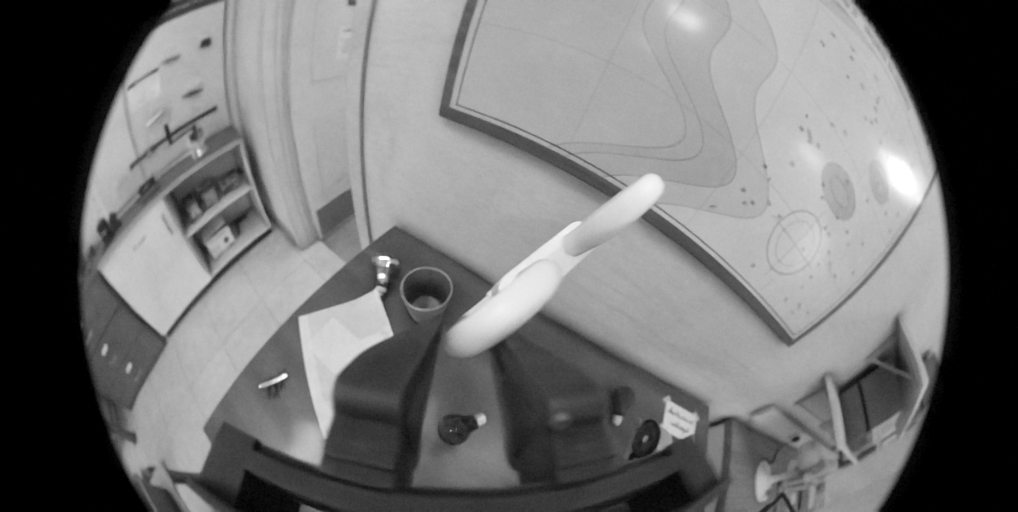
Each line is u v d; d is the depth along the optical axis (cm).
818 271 21.9
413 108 42.1
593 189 39.6
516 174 43.9
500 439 41.7
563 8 20.3
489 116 36.2
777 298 30.1
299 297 121.3
